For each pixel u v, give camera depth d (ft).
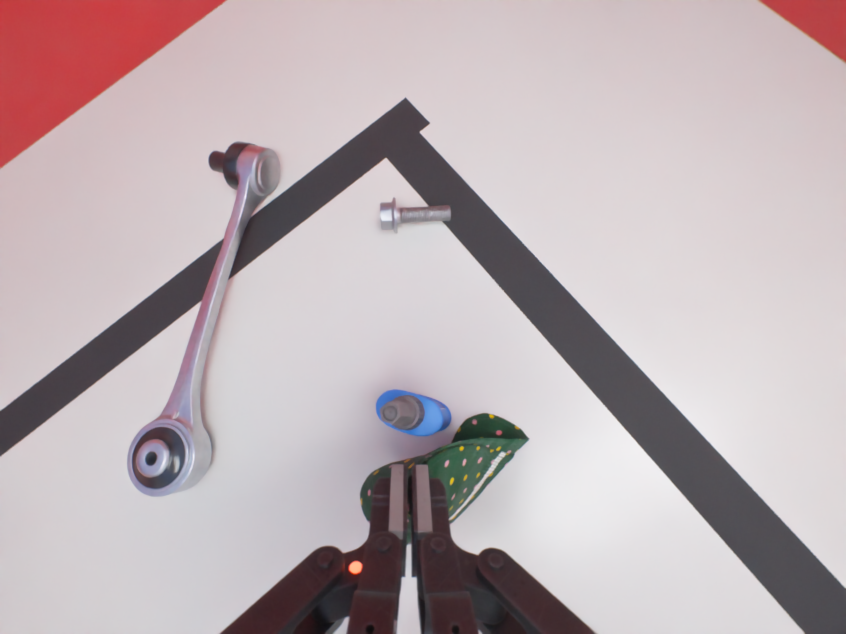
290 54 1.287
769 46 1.058
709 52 1.079
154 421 0.989
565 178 1.064
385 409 0.649
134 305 1.176
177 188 1.241
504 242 1.051
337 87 1.233
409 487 0.611
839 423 0.859
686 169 1.022
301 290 1.108
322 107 1.226
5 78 1.199
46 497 1.089
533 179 1.077
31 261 1.264
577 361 0.962
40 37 1.175
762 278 0.942
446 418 0.888
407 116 1.174
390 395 0.803
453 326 1.025
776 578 0.818
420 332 1.034
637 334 0.956
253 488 1.013
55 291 1.227
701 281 0.960
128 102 1.344
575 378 0.956
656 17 1.124
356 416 1.013
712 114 1.042
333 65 1.253
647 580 0.850
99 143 1.325
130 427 1.096
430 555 0.464
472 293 1.036
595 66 1.120
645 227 1.006
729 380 0.907
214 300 1.057
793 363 0.895
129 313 1.172
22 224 1.301
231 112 1.272
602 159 1.060
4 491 1.111
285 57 1.287
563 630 0.396
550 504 0.907
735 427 0.886
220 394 1.078
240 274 1.146
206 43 1.349
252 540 0.986
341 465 0.993
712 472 0.873
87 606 1.011
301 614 0.406
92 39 1.248
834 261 0.927
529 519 0.907
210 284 1.074
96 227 1.255
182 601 0.980
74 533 1.056
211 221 1.198
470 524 0.923
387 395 0.804
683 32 1.103
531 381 0.969
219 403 1.073
